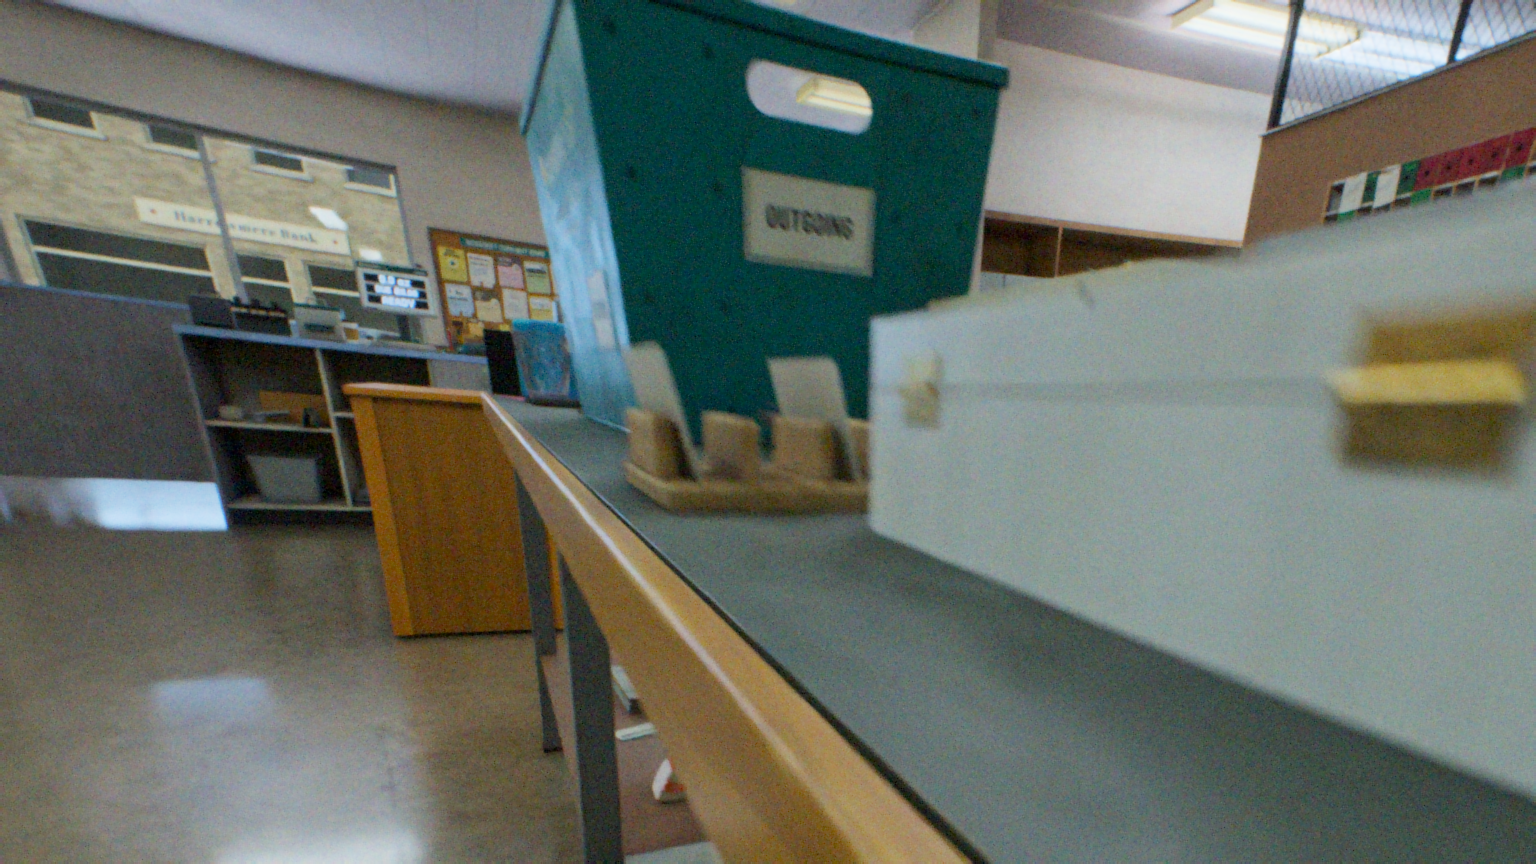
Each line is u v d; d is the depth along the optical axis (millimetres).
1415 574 127
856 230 732
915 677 152
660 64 640
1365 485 133
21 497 4976
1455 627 123
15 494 5048
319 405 4850
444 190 8961
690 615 189
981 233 5676
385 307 5021
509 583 2992
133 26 7906
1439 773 122
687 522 315
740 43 656
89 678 2464
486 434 2842
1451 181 4278
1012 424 223
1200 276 160
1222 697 149
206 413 4556
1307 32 5397
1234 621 158
